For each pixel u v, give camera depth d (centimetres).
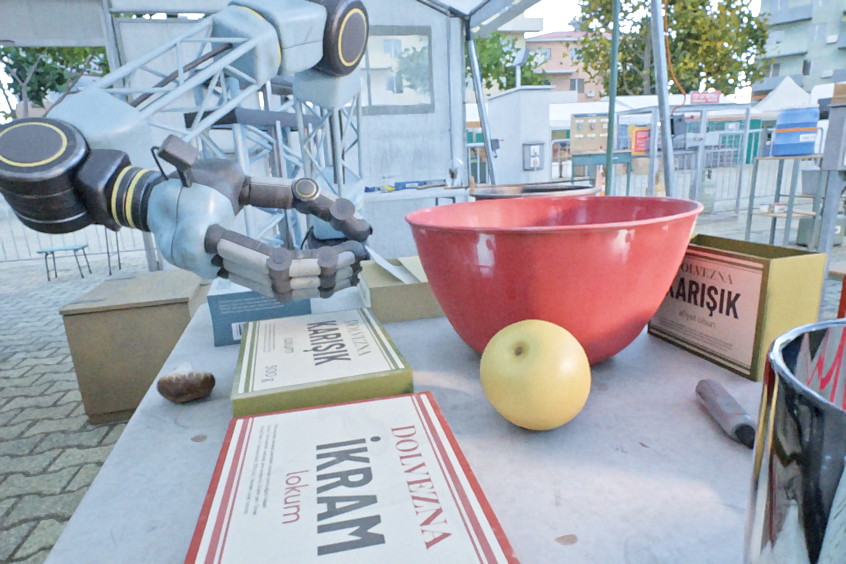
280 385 36.7
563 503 30.6
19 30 318.1
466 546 20.6
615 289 40.9
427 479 25.0
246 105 360.3
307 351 43.2
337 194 97.0
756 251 49.5
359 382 37.3
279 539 21.5
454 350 55.9
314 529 22.0
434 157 402.6
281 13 63.0
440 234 43.6
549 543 27.6
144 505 32.6
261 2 63.0
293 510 23.3
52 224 47.7
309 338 46.4
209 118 59.9
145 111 50.3
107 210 46.7
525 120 475.7
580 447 36.3
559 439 37.5
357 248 46.7
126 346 195.2
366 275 72.2
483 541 20.8
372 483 25.0
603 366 49.7
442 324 64.9
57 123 46.4
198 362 56.6
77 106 48.5
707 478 32.2
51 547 135.7
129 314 192.7
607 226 37.6
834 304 295.5
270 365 40.6
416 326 64.7
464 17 376.4
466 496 23.6
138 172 47.2
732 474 32.5
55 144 44.7
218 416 43.9
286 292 50.0
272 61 63.9
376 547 20.8
